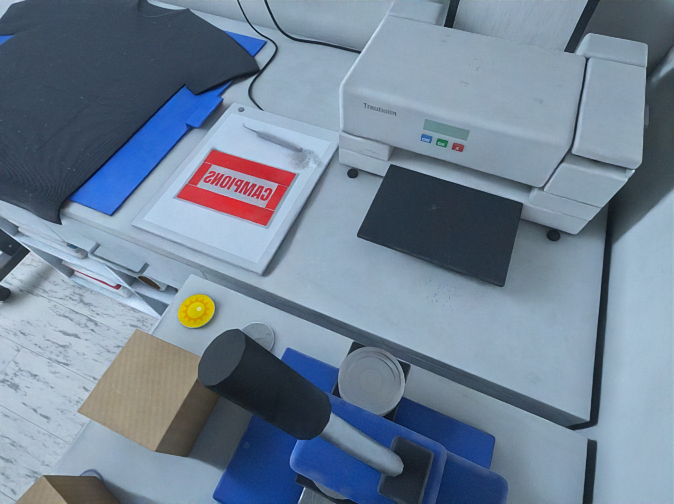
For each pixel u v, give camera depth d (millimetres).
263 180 748
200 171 761
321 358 578
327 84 912
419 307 618
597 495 486
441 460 302
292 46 993
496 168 627
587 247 671
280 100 885
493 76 624
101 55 967
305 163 769
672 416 412
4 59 963
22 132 827
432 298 626
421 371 566
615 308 598
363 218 710
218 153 785
